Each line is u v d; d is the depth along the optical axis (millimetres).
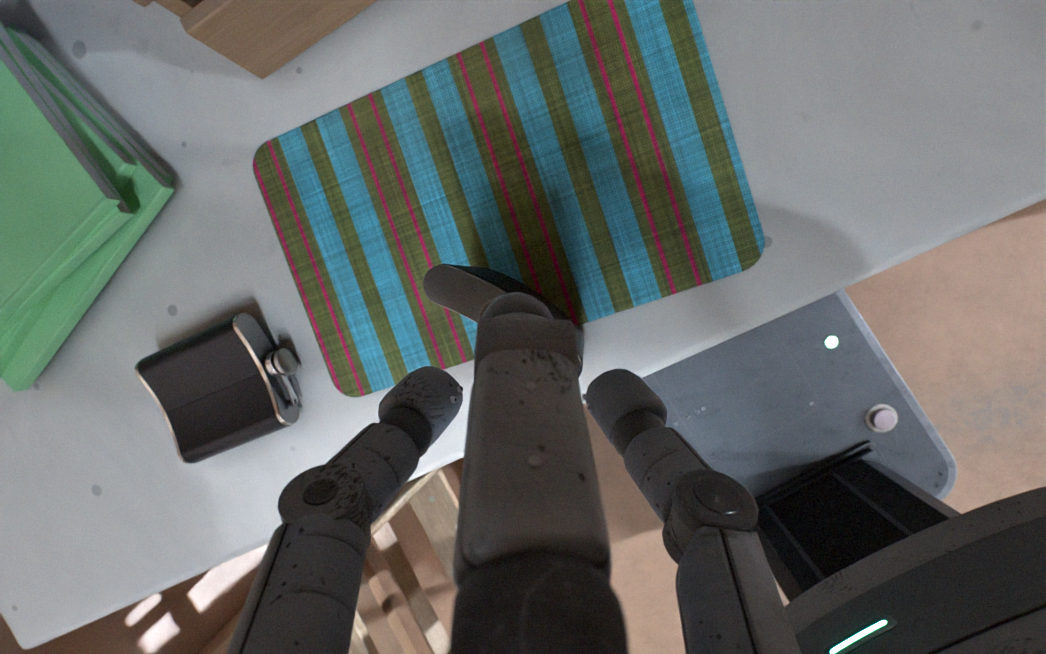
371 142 322
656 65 288
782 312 298
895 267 942
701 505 119
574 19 292
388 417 148
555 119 302
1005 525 218
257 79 331
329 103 325
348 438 355
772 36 278
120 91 349
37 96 317
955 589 204
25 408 399
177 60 338
